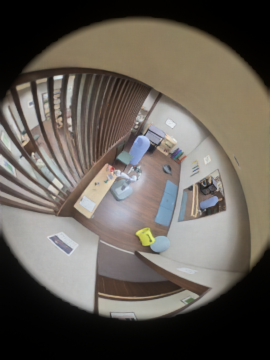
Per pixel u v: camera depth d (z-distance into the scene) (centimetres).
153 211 242.0
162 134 298.4
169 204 272.4
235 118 6.1
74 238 59.0
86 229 133.5
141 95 129.4
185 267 55.8
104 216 183.1
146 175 304.4
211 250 56.1
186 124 300.9
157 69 11.2
